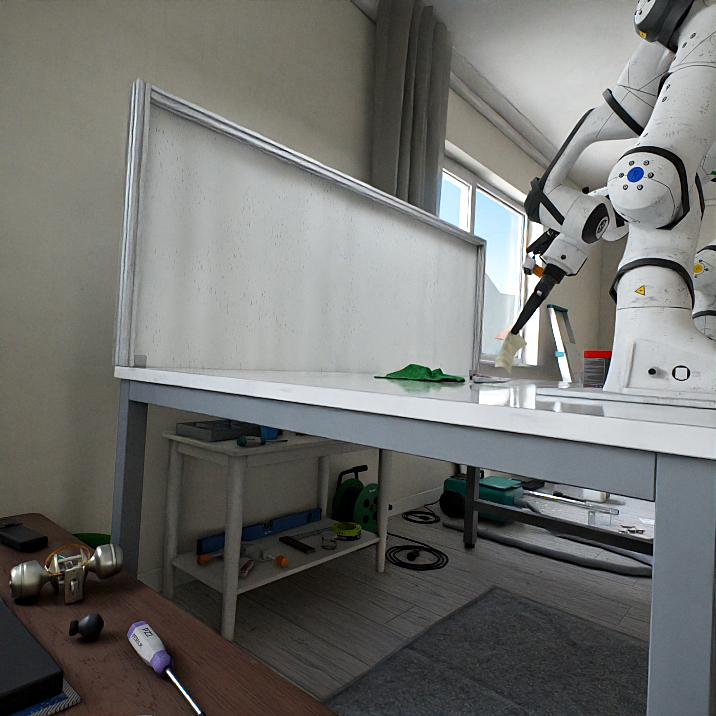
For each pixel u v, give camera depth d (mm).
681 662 430
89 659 671
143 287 1195
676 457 440
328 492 2401
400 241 1963
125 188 1168
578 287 5056
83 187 1546
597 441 473
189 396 954
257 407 820
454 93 3168
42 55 1454
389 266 1907
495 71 3020
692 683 424
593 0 2404
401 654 1449
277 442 1625
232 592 1475
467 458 570
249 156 1417
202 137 1304
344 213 1725
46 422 1486
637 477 458
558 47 2765
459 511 2761
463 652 1476
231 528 1468
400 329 1989
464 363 2365
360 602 1757
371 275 1839
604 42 2704
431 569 2067
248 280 1426
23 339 1437
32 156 1441
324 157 2322
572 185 4683
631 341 813
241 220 1403
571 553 2343
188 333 1288
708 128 783
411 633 1572
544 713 1231
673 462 441
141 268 1192
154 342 1222
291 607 1696
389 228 1903
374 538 1999
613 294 899
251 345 1445
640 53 966
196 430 1618
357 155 2493
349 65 2432
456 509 2773
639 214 797
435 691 1292
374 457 2658
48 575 837
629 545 1908
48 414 1490
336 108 2373
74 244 1531
